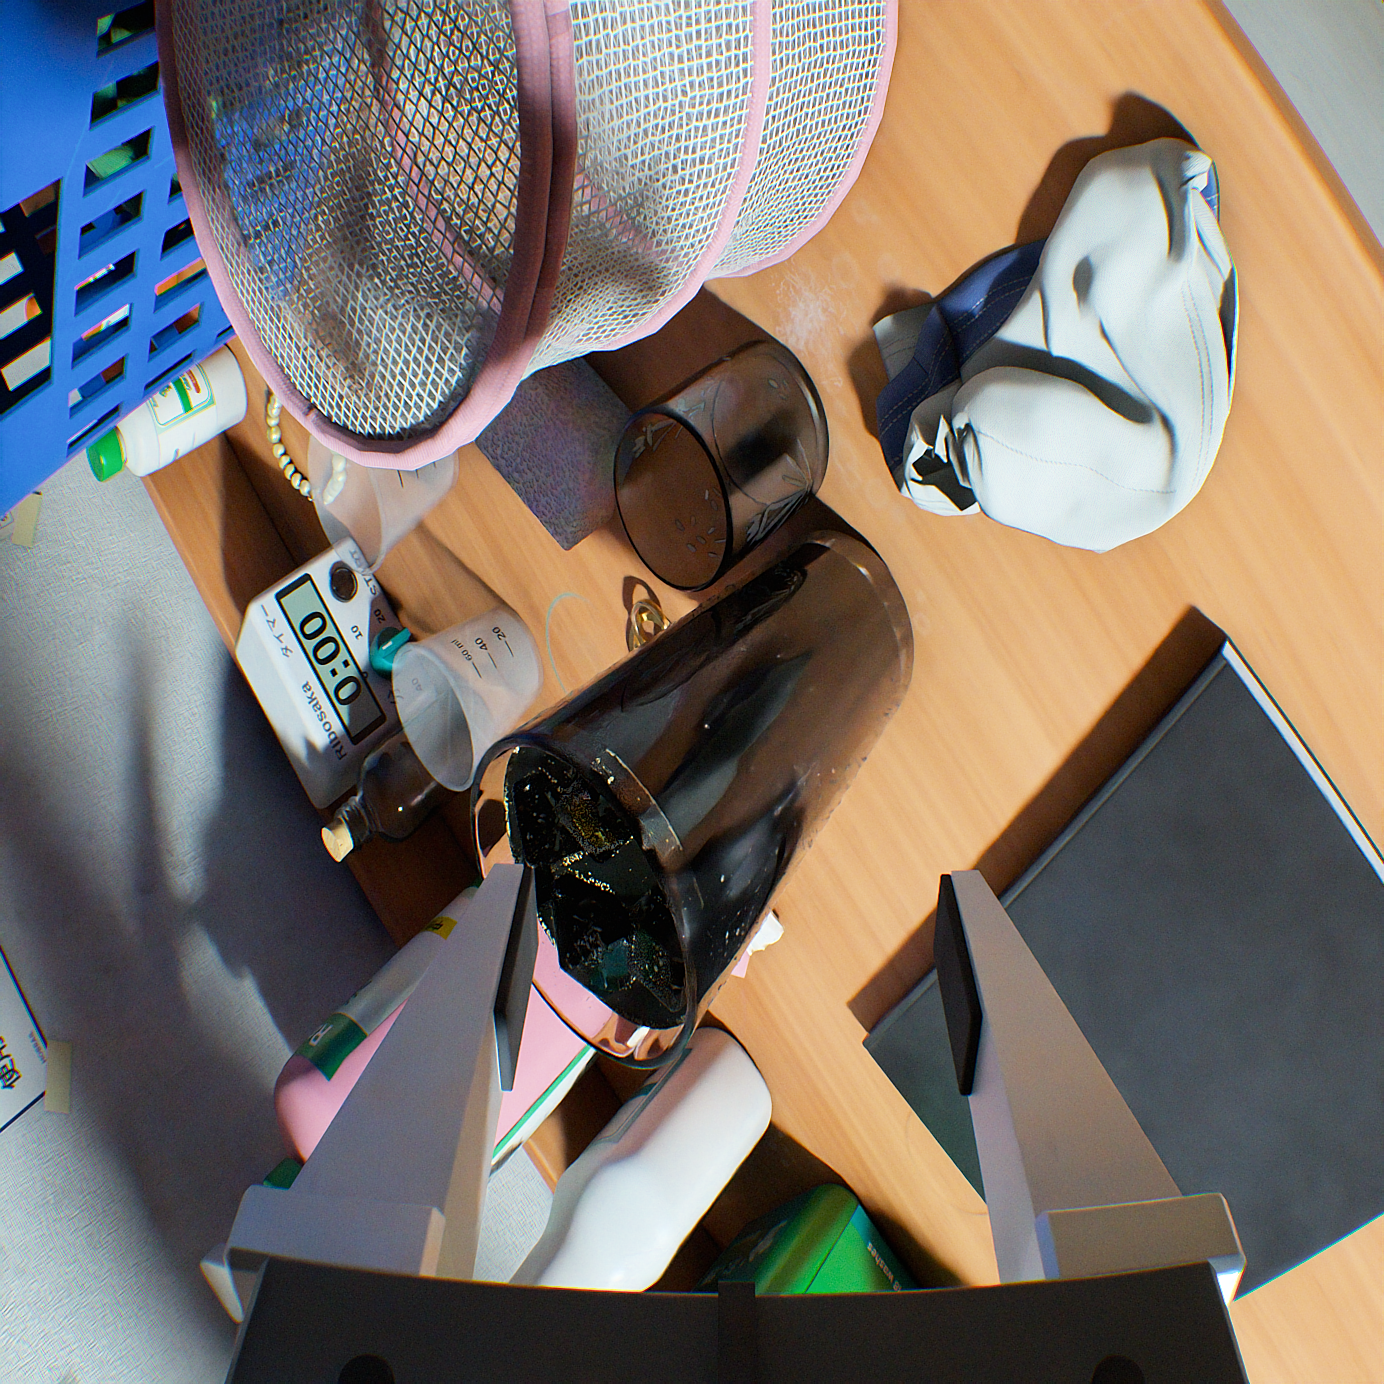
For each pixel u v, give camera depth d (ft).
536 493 1.504
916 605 1.302
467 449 1.731
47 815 1.842
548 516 1.505
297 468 2.091
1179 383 0.983
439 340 0.857
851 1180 1.772
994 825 1.340
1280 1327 1.299
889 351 1.192
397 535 1.941
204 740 2.060
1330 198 0.854
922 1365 0.354
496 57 1.406
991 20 0.995
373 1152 0.479
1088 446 1.041
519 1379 0.350
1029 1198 0.463
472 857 2.168
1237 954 1.136
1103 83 0.950
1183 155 0.884
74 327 1.357
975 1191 1.592
